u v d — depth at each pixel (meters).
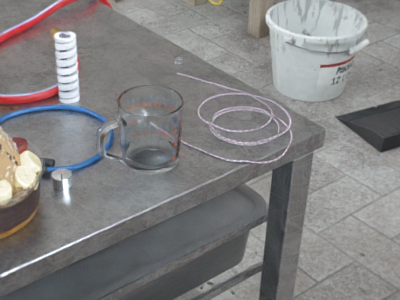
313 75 2.293
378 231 1.842
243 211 1.145
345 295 1.657
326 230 1.840
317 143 1.060
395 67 2.571
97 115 1.057
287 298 1.208
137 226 0.895
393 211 1.909
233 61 2.579
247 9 2.952
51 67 1.187
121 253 1.057
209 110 1.090
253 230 1.834
